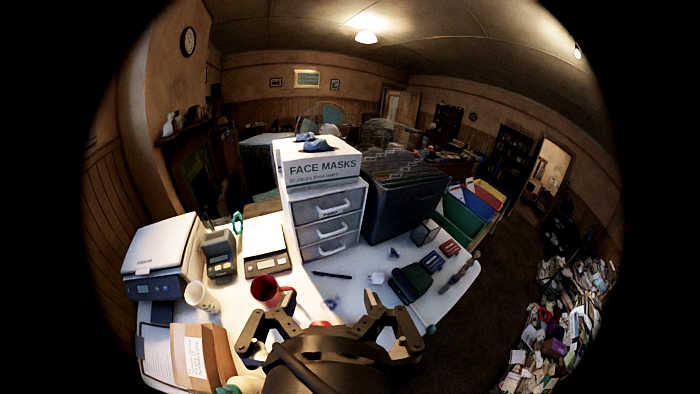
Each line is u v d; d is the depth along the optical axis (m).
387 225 0.553
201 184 1.440
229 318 0.292
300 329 0.091
